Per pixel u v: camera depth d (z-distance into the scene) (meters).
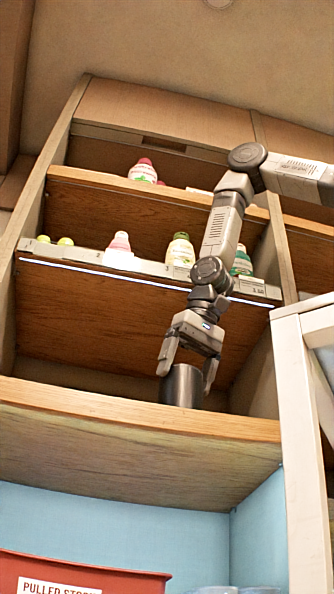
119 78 1.671
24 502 1.052
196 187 1.631
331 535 0.912
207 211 1.300
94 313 1.163
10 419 0.820
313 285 1.495
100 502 1.104
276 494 0.917
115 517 1.088
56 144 1.287
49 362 1.321
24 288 1.105
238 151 1.123
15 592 0.629
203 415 0.792
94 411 0.749
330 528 0.868
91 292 1.109
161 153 1.533
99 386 1.313
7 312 1.065
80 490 1.071
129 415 0.760
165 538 1.082
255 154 1.095
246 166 1.087
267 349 1.146
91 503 1.096
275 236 1.245
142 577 0.696
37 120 1.803
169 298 1.116
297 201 1.654
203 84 1.685
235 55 1.588
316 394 0.653
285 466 0.465
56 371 1.308
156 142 1.502
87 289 1.102
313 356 0.616
